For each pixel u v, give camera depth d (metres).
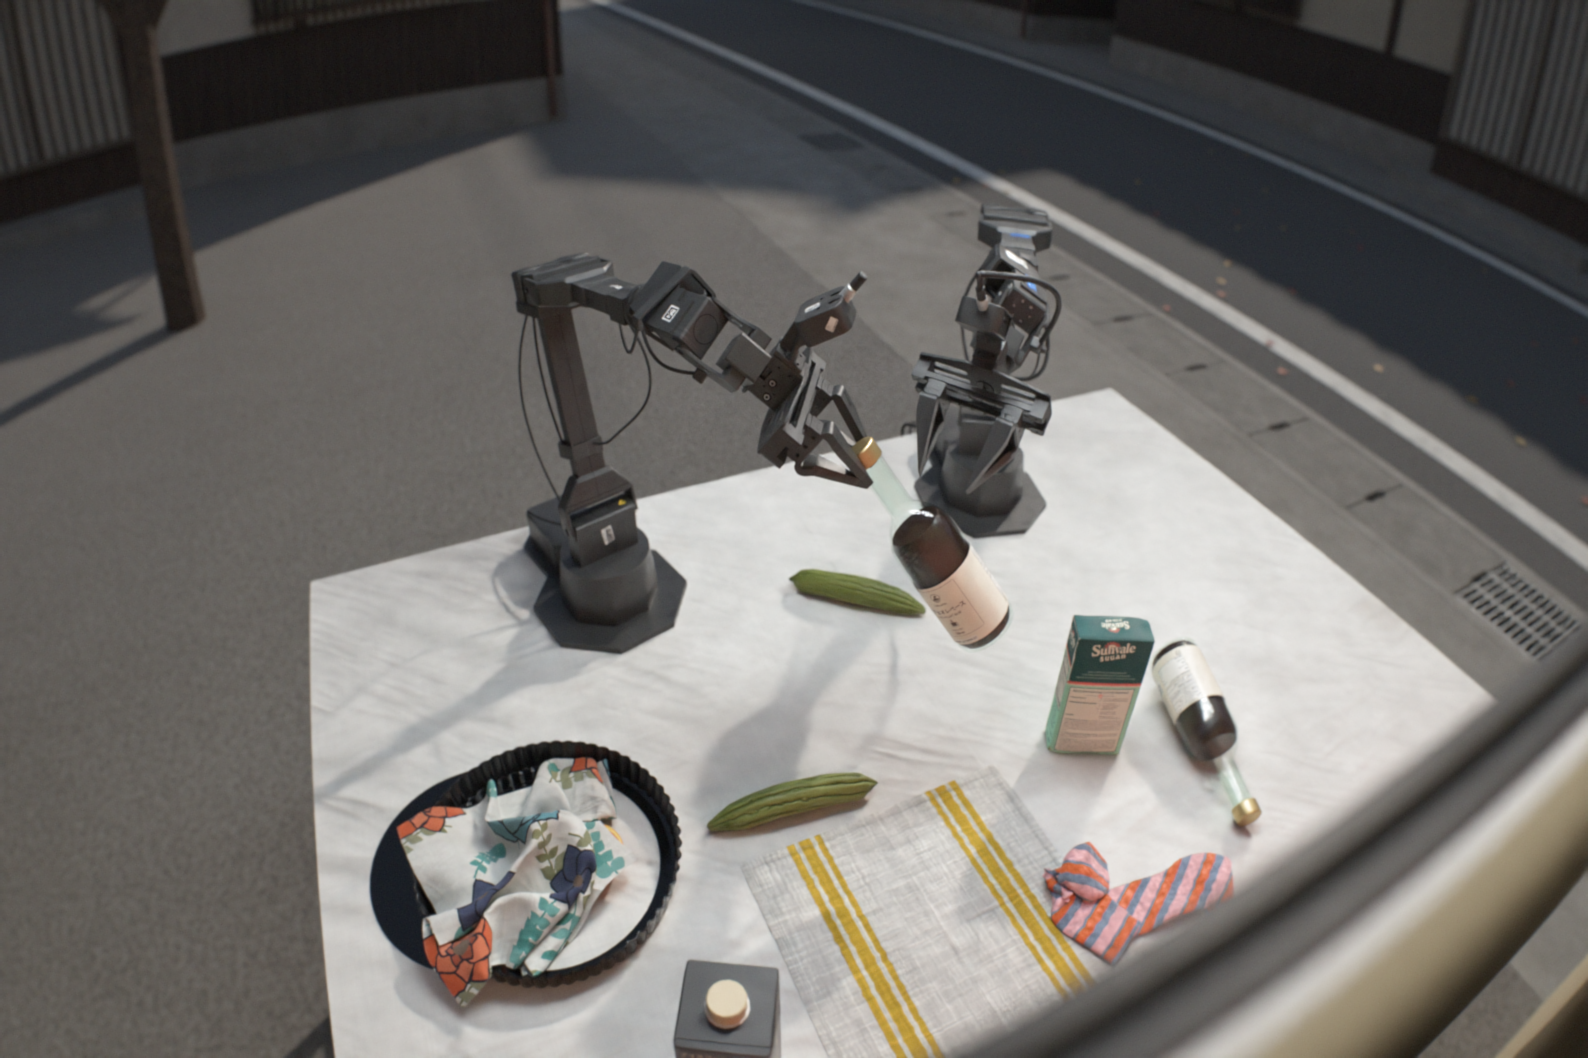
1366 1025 0.199
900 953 0.867
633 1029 0.791
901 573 1.345
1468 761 0.173
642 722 1.100
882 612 1.276
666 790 1.021
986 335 0.912
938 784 1.041
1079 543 1.415
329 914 0.853
